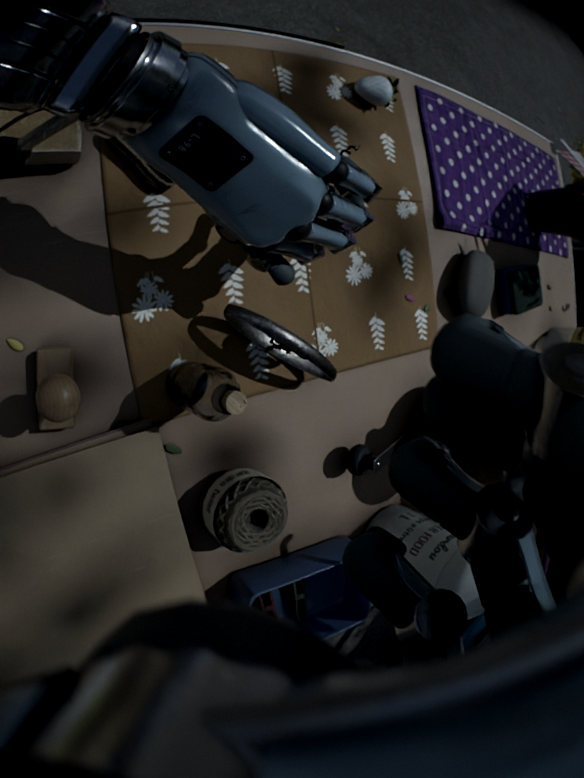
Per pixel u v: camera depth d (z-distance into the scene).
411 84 0.429
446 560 0.424
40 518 0.317
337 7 1.018
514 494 0.086
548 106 1.784
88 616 0.353
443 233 0.500
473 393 0.074
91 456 0.332
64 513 0.328
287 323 0.415
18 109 0.124
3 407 0.300
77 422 0.336
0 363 0.292
